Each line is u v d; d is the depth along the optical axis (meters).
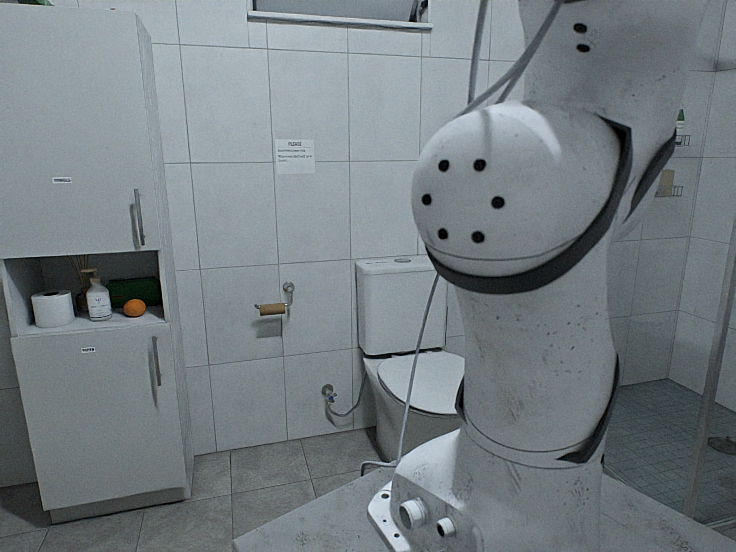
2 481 1.869
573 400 0.333
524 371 0.332
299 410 2.149
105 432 1.615
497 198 0.246
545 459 0.346
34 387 1.522
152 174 1.476
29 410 1.533
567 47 0.313
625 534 0.472
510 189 0.245
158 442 1.673
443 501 0.405
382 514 0.488
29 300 1.597
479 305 0.320
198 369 1.982
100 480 1.647
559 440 0.341
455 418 1.583
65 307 1.571
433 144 0.278
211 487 1.867
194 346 1.955
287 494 1.827
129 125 1.429
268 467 1.984
